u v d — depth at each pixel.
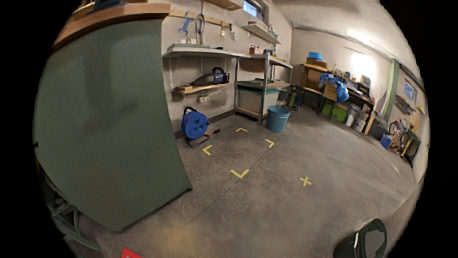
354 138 1.213
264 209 0.546
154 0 0.301
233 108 1.616
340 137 1.228
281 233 0.407
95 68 0.109
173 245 0.329
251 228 0.452
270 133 1.259
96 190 0.171
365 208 0.314
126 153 0.268
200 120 1.008
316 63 1.964
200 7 0.598
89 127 0.145
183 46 0.532
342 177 0.651
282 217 0.489
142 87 0.249
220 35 0.882
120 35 0.120
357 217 0.300
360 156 0.834
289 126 1.430
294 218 0.470
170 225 0.424
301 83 2.462
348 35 1.015
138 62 0.206
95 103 0.146
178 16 0.532
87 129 0.139
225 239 0.400
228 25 0.903
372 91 1.224
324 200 0.524
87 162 0.146
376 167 0.599
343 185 0.580
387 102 0.829
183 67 0.844
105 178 0.208
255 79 1.562
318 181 0.671
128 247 0.212
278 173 0.777
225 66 1.184
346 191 0.524
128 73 0.198
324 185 0.629
